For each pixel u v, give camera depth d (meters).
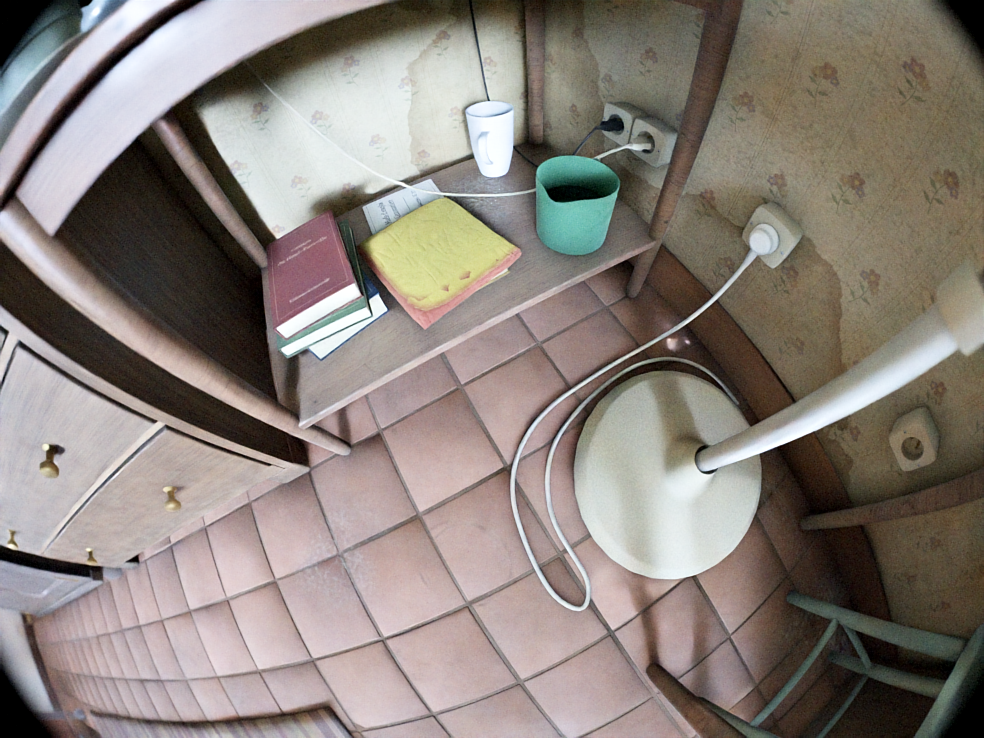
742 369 0.520
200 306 0.384
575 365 0.599
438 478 0.528
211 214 0.447
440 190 0.583
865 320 0.255
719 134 0.332
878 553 0.266
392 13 0.330
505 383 0.592
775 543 0.422
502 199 0.558
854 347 0.285
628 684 0.354
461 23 0.397
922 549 0.166
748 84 0.240
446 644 0.409
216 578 0.441
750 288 0.435
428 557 0.474
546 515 0.493
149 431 0.240
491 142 0.504
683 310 0.607
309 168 0.511
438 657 0.399
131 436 0.218
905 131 0.091
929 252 0.130
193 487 0.358
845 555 0.345
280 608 0.427
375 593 0.448
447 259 0.469
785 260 0.348
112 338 0.184
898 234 0.164
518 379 0.594
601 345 0.613
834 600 0.334
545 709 0.347
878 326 0.236
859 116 0.136
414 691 0.369
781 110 0.225
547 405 0.571
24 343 0.070
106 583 0.374
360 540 0.487
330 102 0.425
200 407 0.310
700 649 0.363
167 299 0.301
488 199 0.560
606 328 0.627
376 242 0.496
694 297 0.561
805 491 0.442
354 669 0.383
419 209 0.526
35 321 0.079
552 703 0.352
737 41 0.204
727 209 0.400
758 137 0.281
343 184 0.583
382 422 0.574
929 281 0.142
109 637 0.283
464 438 0.555
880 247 0.196
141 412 0.216
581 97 0.518
